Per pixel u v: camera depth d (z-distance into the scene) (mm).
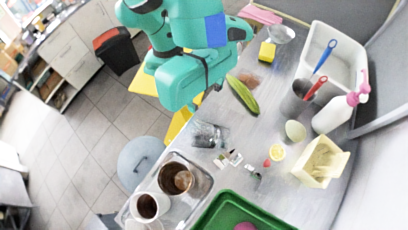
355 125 447
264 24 750
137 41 2040
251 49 665
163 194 434
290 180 433
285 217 388
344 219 324
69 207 1157
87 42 1456
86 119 1575
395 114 250
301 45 662
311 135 483
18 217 887
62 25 1092
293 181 430
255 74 605
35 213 1093
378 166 301
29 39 951
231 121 533
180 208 427
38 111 1750
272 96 559
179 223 408
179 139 522
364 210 266
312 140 476
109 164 1339
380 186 254
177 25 213
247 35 231
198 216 416
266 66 618
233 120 533
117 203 1181
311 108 524
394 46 311
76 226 1073
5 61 714
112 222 489
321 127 445
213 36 221
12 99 2066
